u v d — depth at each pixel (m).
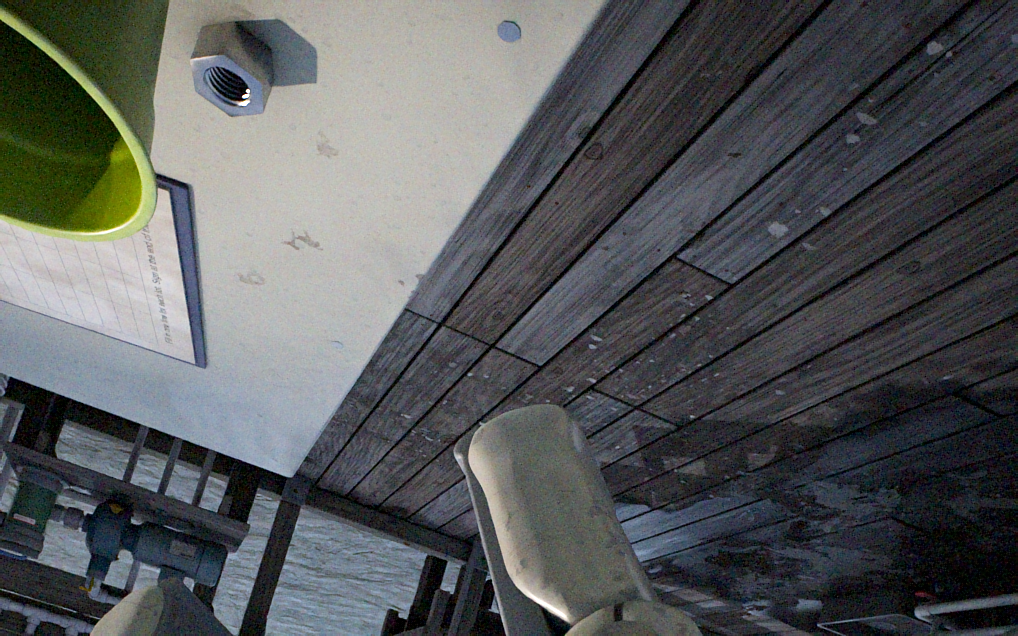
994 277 1.538
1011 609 2.990
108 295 0.604
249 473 3.152
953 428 2.027
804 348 1.885
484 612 6.428
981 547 2.596
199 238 0.512
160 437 3.599
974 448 2.082
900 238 1.510
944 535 2.578
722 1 1.186
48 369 0.791
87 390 0.817
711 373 2.078
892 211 1.457
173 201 0.478
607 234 1.702
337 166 0.418
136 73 0.268
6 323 0.714
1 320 0.711
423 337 2.280
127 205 0.310
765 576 3.334
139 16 0.271
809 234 1.561
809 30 1.192
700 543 3.181
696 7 1.205
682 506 2.897
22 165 0.327
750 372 2.029
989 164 1.320
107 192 0.320
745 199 1.520
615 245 1.727
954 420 1.995
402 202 0.431
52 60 0.326
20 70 0.323
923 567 2.848
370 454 3.210
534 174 1.598
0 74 0.320
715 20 1.215
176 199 0.475
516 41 0.324
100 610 3.360
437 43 0.334
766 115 1.342
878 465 2.286
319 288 0.530
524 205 1.686
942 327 1.701
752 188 1.502
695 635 0.063
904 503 2.452
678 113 1.383
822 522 2.722
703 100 1.347
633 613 0.067
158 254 0.533
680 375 2.123
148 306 0.604
